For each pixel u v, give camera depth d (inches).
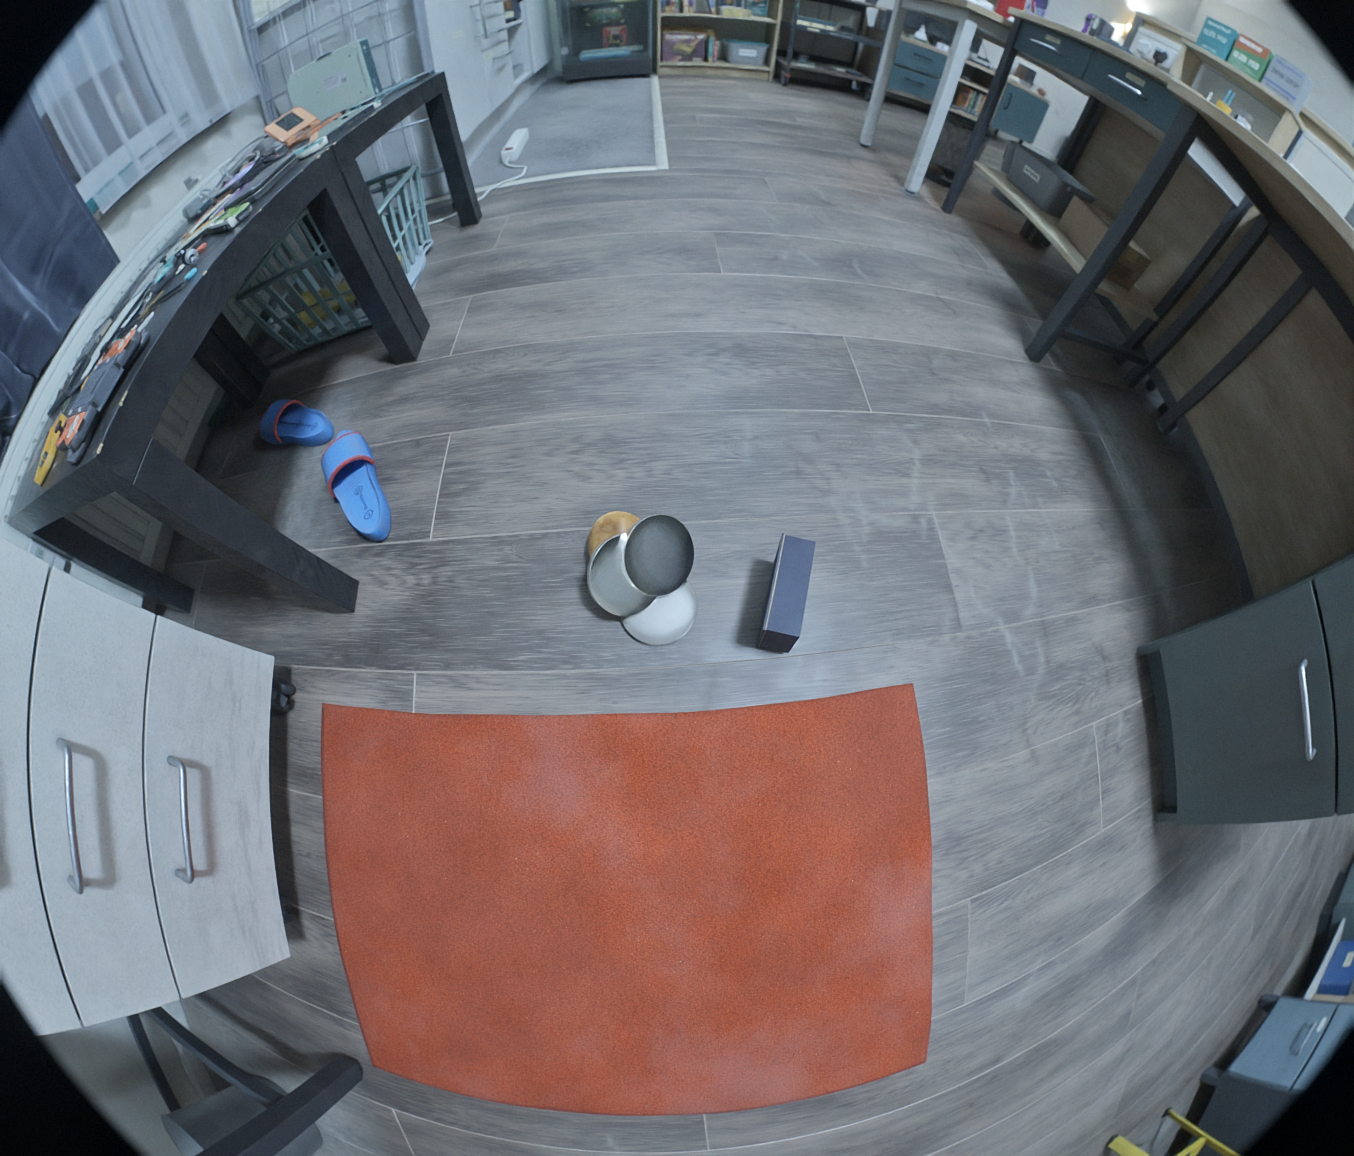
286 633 20.96
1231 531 23.35
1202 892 14.22
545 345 29.41
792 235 36.50
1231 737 12.64
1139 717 20.69
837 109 61.44
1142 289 29.01
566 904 16.98
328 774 17.93
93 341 8.15
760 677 21.74
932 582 23.90
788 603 19.52
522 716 20.13
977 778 19.80
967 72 62.23
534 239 35.16
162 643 9.89
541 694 20.97
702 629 22.52
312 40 14.70
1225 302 18.45
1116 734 20.35
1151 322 28.04
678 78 66.70
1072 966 14.36
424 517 24.18
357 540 23.45
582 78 68.16
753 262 34.12
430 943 15.29
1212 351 22.11
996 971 15.13
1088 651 22.51
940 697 21.49
